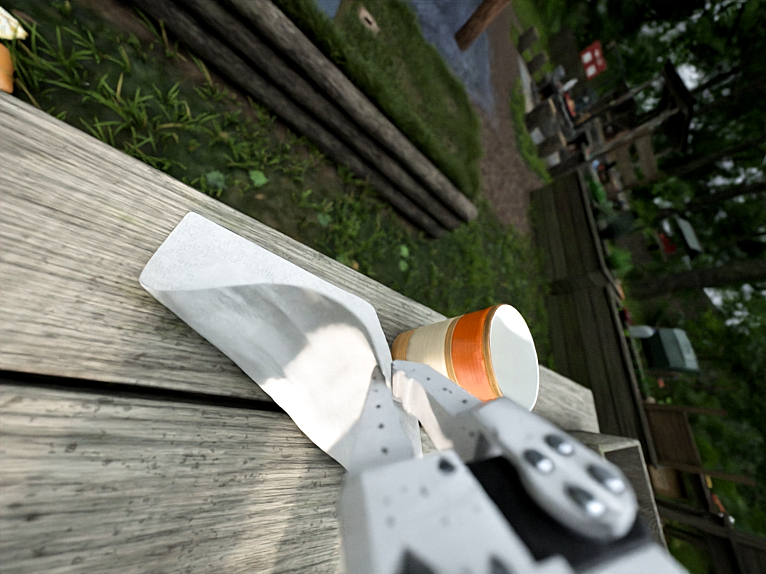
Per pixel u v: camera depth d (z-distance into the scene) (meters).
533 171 4.125
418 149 1.143
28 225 0.113
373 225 1.313
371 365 0.133
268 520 0.145
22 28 0.636
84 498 0.106
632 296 7.848
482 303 1.898
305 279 0.194
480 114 2.965
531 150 4.417
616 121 6.539
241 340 0.123
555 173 4.861
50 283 0.113
